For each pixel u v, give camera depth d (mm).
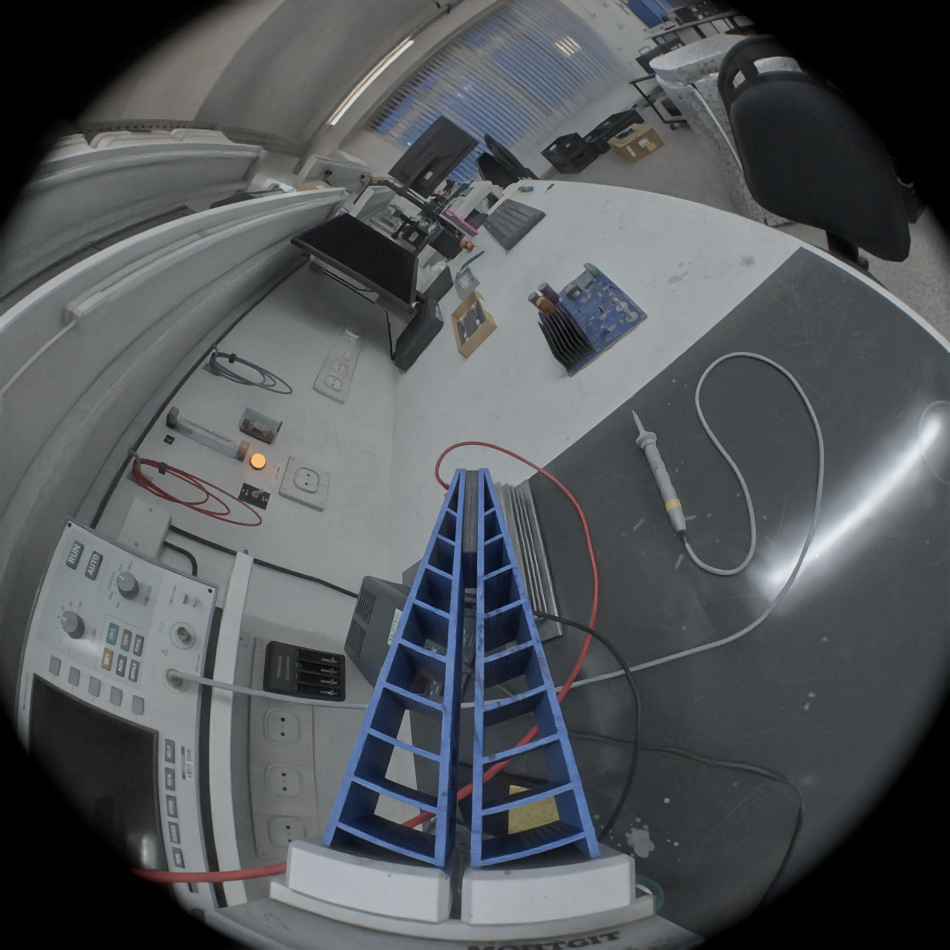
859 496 118
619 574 251
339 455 632
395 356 911
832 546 127
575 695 229
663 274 323
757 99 181
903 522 84
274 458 519
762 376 202
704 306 267
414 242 2032
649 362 305
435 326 820
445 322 833
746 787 95
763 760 99
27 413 103
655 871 91
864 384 125
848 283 134
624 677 207
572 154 2795
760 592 159
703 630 180
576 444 343
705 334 258
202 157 438
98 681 94
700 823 100
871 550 101
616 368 338
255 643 325
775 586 152
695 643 180
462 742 284
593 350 367
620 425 307
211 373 502
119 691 103
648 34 1455
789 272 188
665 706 173
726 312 245
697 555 206
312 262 990
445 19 1475
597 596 242
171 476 361
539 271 559
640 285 349
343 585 478
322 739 306
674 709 167
